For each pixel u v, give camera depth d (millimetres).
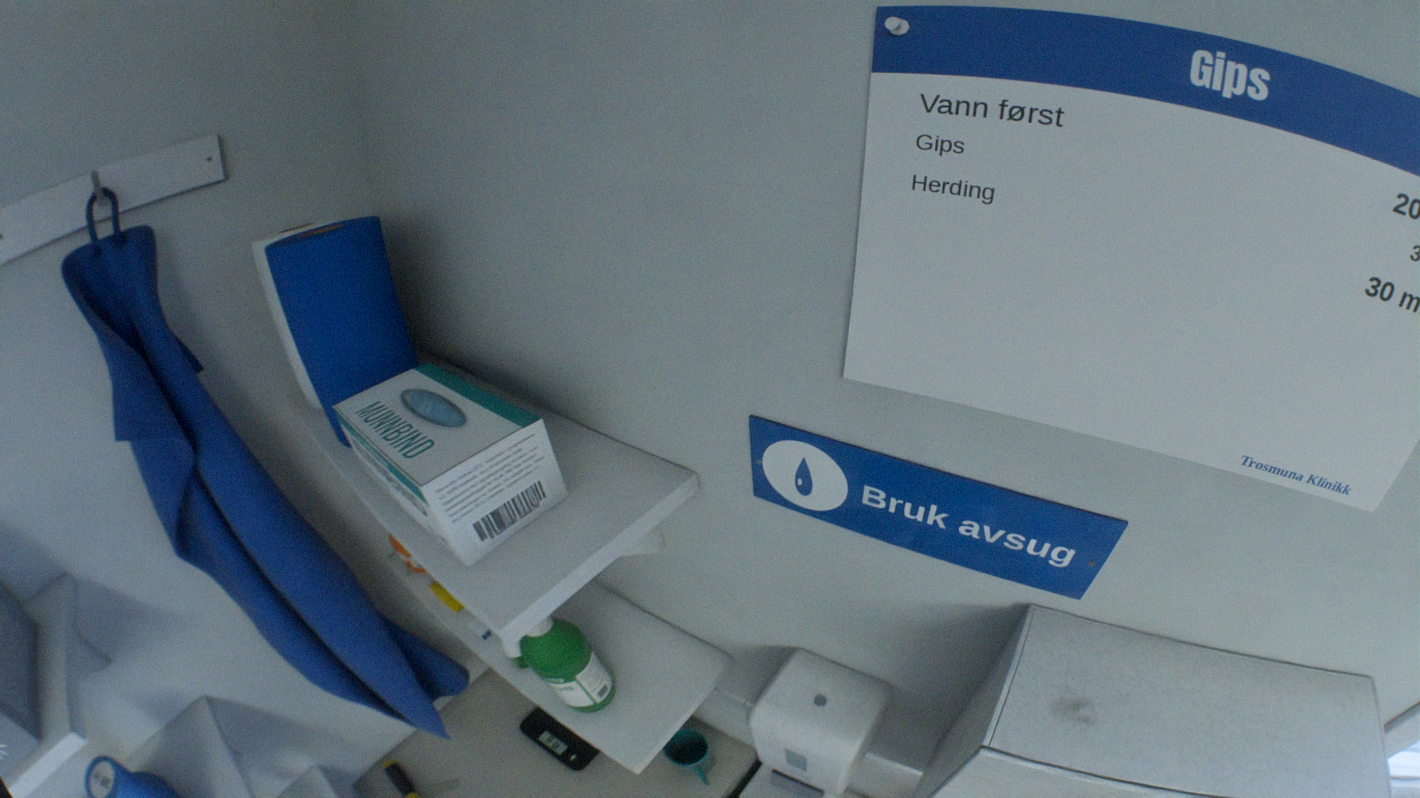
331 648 436
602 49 252
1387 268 145
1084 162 188
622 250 323
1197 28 141
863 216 242
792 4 201
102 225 168
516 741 709
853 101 217
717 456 382
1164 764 202
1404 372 158
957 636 373
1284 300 175
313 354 313
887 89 206
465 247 413
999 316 238
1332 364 175
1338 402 180
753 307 300
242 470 330
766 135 243
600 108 275
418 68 332
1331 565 214
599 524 337
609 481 381
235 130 281
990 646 364
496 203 362
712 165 264
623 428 421
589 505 353
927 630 384
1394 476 174
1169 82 156
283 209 378
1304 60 125
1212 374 205
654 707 491
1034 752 220
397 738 619
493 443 288
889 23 181
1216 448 218
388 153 415
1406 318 149
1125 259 200
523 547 306
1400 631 203
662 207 292
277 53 280
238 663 357
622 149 283
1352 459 184
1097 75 167
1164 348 210
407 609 663
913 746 524
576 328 386
